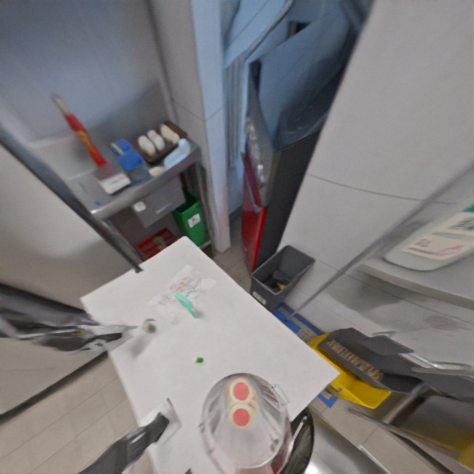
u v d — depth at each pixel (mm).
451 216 454
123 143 959
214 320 654
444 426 765
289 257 982
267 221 1015
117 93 967
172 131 1087
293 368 535
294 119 780
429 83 474
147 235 1437
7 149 459
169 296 739
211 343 613
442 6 445
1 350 887
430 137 497
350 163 598
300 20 1294
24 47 822
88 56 891
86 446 1211
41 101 878
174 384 569
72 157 972
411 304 727
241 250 1805
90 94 927
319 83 822
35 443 1275
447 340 749
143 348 646
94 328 444
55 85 877
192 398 541
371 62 510
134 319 711
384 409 1061
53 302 948
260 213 993
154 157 1018
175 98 1063
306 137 729
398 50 484
